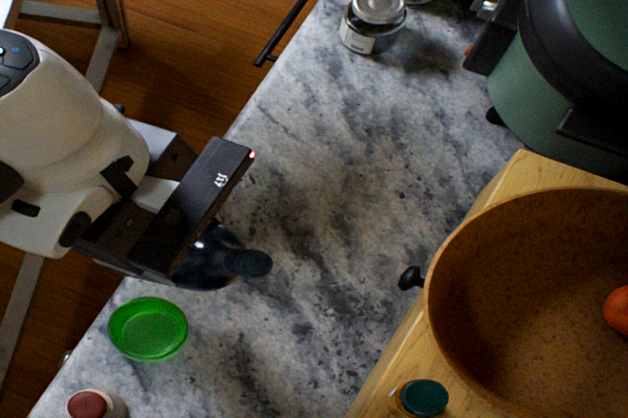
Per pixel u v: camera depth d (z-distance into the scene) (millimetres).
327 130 1413
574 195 1077
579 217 1112
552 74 1179
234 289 1344
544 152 1348
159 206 820
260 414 1292
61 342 2238
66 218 778
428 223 1368
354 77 1438
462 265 1118
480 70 1368
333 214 1374
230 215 1376
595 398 1088
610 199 1077
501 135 1406
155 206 821
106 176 768
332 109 1423
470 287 1129
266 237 1366
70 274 2287
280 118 1420
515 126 1349
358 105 1424
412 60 1444
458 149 1400
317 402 1295
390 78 1436
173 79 2435
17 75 671
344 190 1385
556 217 1114
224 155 826
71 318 2255
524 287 1132
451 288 1119
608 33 1135
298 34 1463
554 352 1109
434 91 1429
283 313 1332
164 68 2444
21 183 744
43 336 2243
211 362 1314
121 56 2457
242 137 1412
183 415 1293
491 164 1393
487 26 1257
